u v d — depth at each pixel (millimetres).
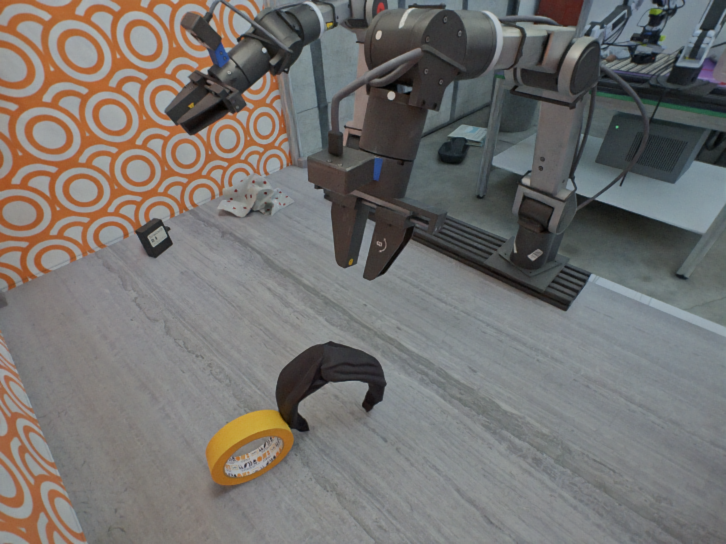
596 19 2305
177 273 860
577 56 420
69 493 513
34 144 767
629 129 2075
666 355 631
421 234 878
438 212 352
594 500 475
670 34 2097
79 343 715
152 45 839
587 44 419
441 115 3354
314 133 2455
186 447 553
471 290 771
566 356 639
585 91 469
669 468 499
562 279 746
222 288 813
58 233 866
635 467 502
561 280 736
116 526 480
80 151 828
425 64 300
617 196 1981
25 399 613
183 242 952
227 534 467
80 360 684
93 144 840
